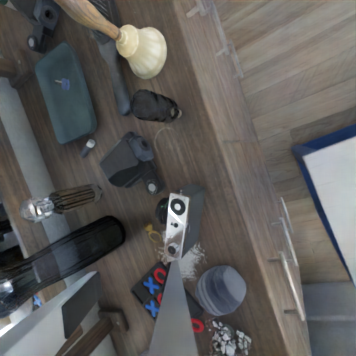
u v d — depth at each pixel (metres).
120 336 0.530
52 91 0.455
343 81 0.916
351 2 0.859
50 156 0.510
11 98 0.521
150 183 0.363
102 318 0.510
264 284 0.339
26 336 0.067
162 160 0.374
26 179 0.499
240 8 1.028
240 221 0.335
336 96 0.935
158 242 0.415
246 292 0.355
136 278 0.463
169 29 0.323
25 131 0.527
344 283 1.045
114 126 0.406
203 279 0.338
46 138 0.503
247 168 0.523
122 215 0.443
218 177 0.336
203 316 0.404
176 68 0.331
